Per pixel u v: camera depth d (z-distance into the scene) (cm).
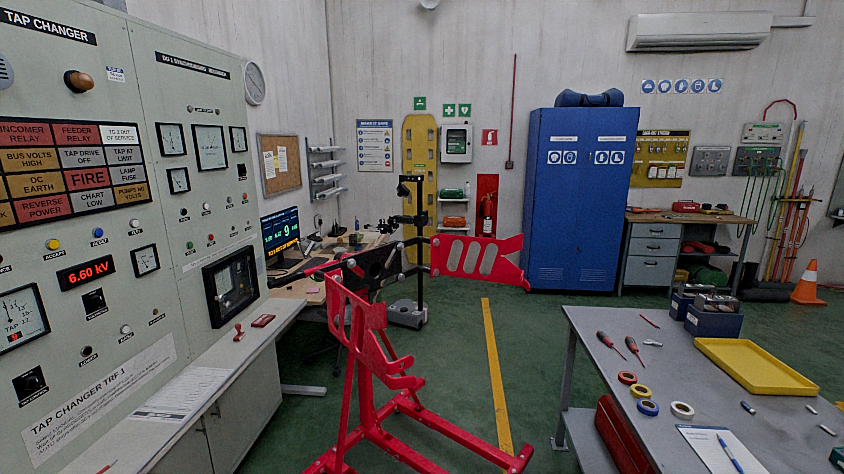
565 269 398.8
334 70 423.4
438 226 441.2
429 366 282.2
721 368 138.1
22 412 92.5
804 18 358.5
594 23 384.4
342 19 408.1
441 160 418.6
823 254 422.0
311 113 376.7
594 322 174.1
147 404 127.6
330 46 416.9
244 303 183.3
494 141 426.0
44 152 95.0
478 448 191.4
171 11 192.8
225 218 172.2
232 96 175.0
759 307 378.5
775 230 420.4
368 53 414.8
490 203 429.6
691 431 107.8
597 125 357.2
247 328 179.4
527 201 416.3
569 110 356.2
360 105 430.8
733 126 396.6
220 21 232.0
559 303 389.8
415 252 466.7
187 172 145.5
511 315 363.6
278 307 201.9
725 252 384.5
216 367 148.5
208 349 161.3
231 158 175.5
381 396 249.3
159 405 127.1
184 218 146.1
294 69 336.1
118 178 116.0
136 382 125.8
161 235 135.2
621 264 396.0
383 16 403.1
